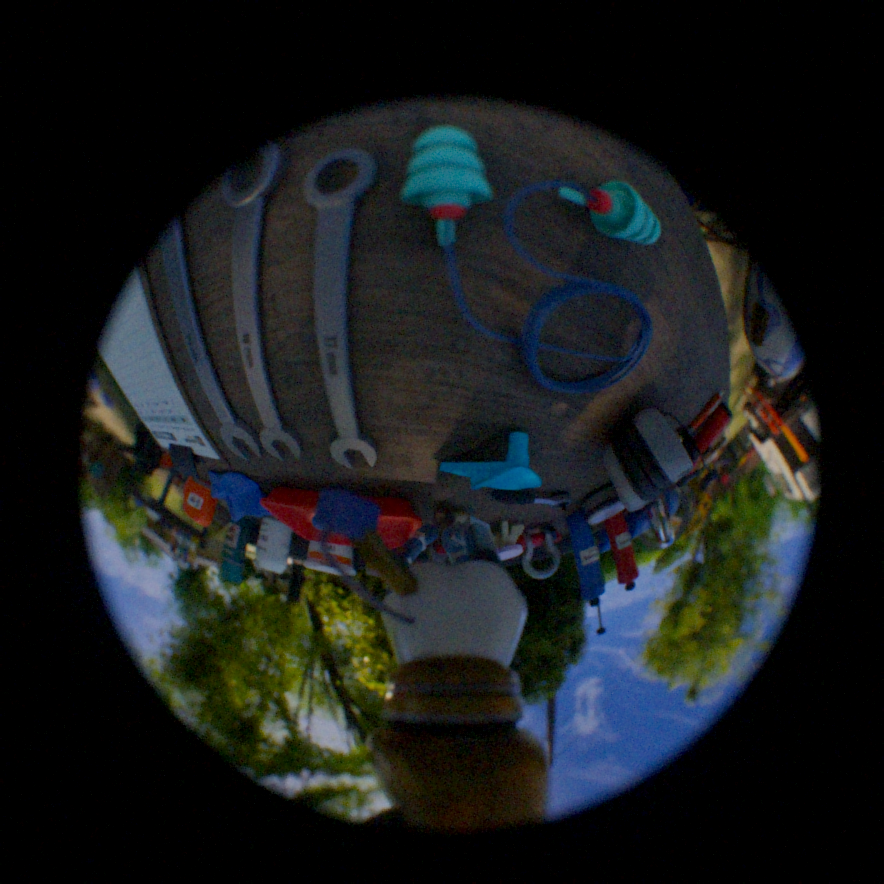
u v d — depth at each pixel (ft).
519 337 0.290
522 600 0.296
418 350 0.305
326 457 0.512
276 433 0.373
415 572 0.296
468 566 0.306
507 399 0.409
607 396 0.392
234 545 0.733
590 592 0.849
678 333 0.174
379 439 0.479
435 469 0.606
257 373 0.236
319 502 0.227
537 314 0.206
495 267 0.185
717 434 0.339
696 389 0.292
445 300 0.234
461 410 0.428
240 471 0.510
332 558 0.178
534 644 4.308
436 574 0.289
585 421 0.470
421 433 0.476
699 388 0.282
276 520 0.968
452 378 0.360
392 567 0.252
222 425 0.291
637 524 1.188
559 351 0.306
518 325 0.270
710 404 0.310
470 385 0.376
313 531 0.974
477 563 0.311
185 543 1.324
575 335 0.272
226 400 0.256
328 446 0.476
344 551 1.070
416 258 0.170
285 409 0.351
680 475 0.275
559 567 6.381
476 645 0.188
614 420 0.465
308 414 0.379
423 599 0.249
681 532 1.284
